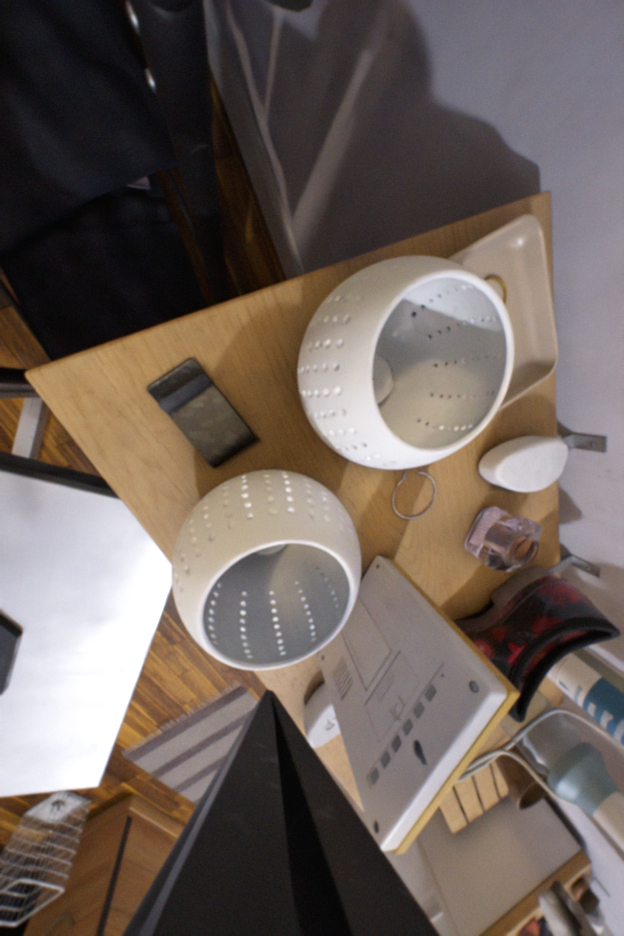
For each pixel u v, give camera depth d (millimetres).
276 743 62
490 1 213
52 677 336
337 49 354
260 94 564
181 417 179
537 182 234
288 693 288
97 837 1200
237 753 53
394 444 128
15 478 268
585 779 328
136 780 1278
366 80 336
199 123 139
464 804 748
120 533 311
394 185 366
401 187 358
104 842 1176
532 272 214
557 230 236
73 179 448
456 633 186
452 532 290
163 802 1369
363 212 443
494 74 229
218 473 201
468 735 150
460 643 175
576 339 258
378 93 330
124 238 519
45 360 756
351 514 246
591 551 340
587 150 201
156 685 1161
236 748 58
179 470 193
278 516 130
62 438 818
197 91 125
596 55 180
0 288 506
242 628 184
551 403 278
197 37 108
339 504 169
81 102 432
